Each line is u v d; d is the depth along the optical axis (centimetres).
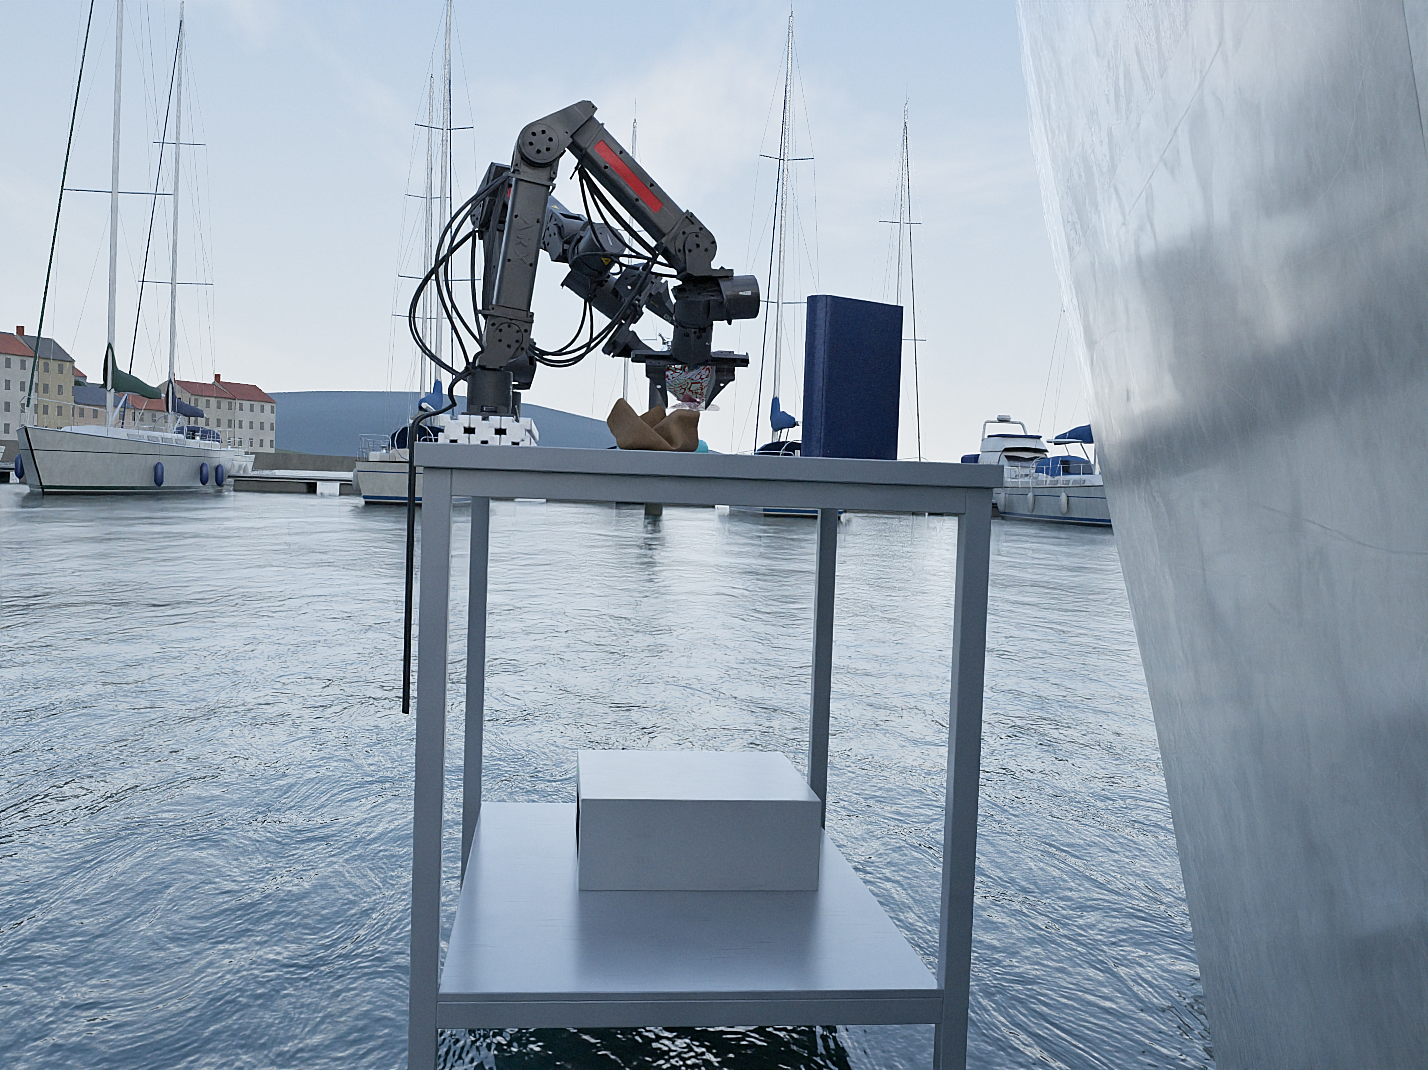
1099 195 54.0
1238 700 44.0
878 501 167.4
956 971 171.2
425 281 235.5
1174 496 49.7
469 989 165.3
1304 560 30.5
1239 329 33.6
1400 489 22.2
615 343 208.6
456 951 178.2
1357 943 31.5
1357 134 21.3
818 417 192.8
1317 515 28.5
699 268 189.2
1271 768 39.6
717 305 190.7
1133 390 55.1
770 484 165.8
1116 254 52.5
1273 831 41.1
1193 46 33.0
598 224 205.7
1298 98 24.5
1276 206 27.6
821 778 263.7
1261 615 37.2
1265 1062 51.9
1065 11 53.5
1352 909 31.4
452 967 172.4
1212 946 63.8
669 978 171.5
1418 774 23.9
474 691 255.3
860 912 200.9
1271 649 36.5
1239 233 31.6
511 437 178.6
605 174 186.7
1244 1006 55.9
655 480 164.2
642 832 207.2
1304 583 30.9
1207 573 45.7
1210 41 31.2
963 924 171.1
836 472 165.7
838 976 174.3
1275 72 25.8
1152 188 42.2
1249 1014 54.6
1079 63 52.5
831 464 165.6
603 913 196.1
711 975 173.1
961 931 171.1
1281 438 30.8
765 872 209.7
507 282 184.0
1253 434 34.1
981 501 168.9
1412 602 22.6
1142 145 42.5
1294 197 26.0
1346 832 30.7
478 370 183.7
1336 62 21.8
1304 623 31.6
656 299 214.6
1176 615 55.1
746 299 191.7
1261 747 40.8
